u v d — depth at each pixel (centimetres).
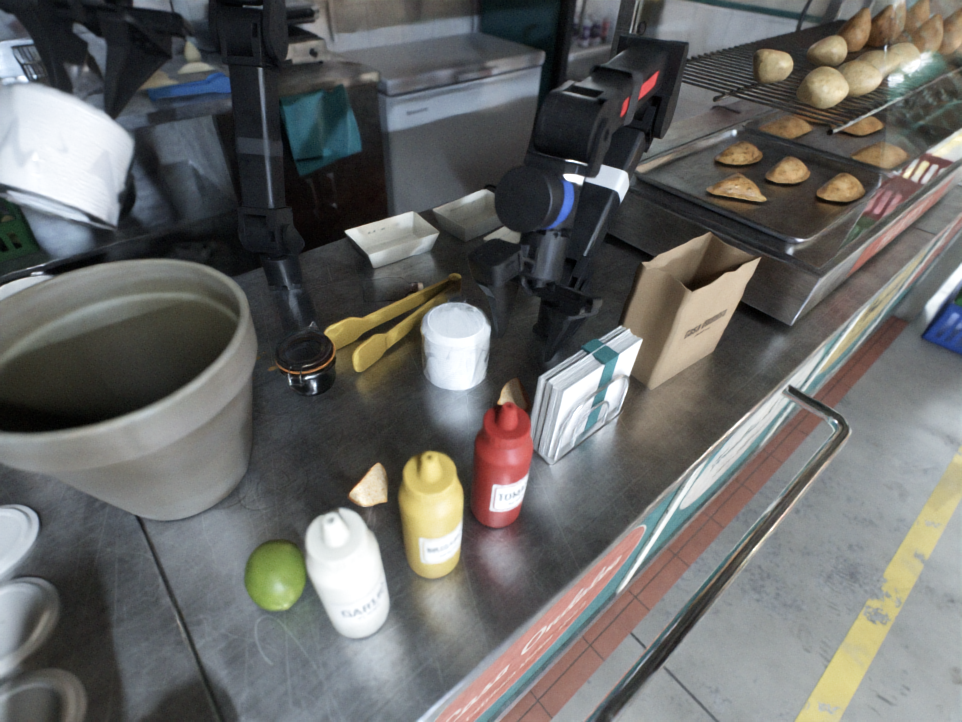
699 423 66.5
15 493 56.7
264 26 64.9
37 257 163.8
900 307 234.1
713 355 76.3
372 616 44.2
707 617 137.5
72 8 42.8
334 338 73.2
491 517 53.2
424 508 41.9
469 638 47.0
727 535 155.0
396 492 58.0
